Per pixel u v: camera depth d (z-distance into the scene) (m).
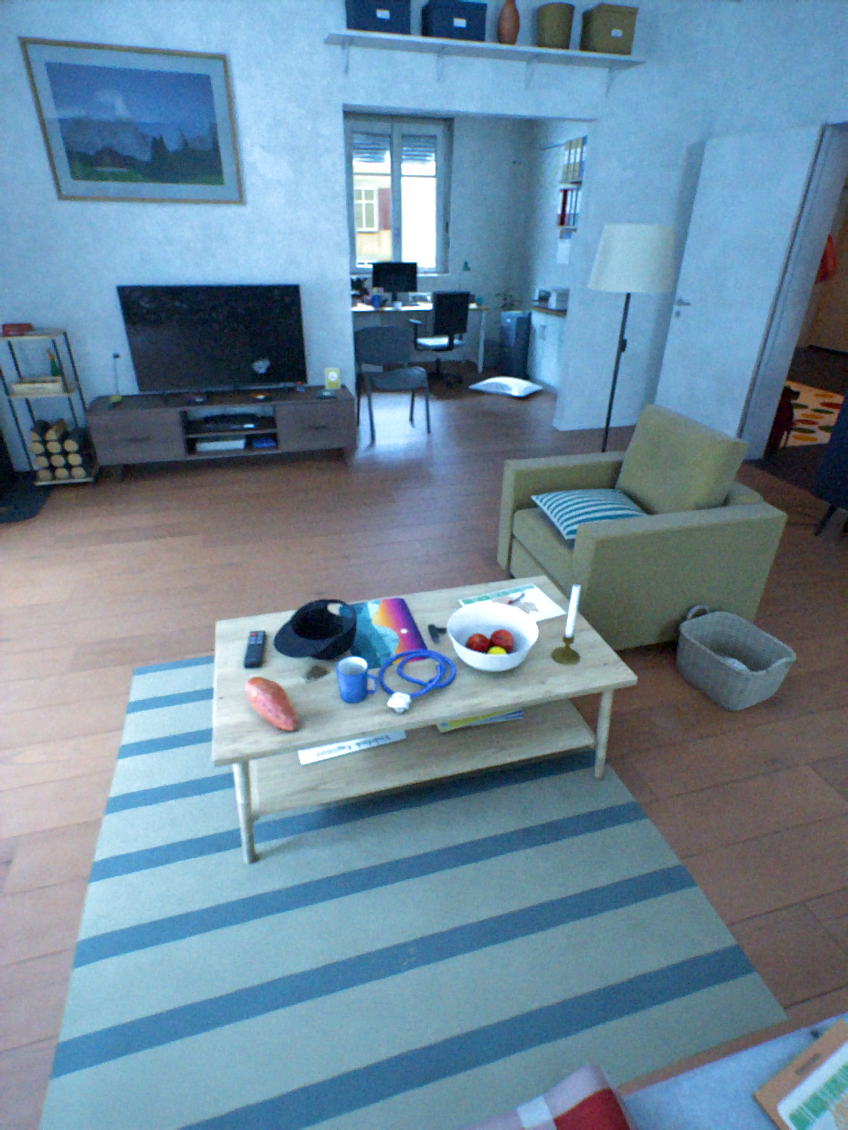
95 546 3.305
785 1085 0.903
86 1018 1.347
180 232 3.883
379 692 1.649
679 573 2.307
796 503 3.943
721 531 2.270
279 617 1.958
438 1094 1.236
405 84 3.844
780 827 1.802
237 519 3.629
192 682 2.328
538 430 5.301
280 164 3.860
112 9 3.333
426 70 3.841
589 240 4.609
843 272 8.460
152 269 3.935
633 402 5.374
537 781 1.932
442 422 5.483
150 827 1.770
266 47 3.580
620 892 1.614
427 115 6.704
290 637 1.700
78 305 3.918
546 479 2.777
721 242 4.309
